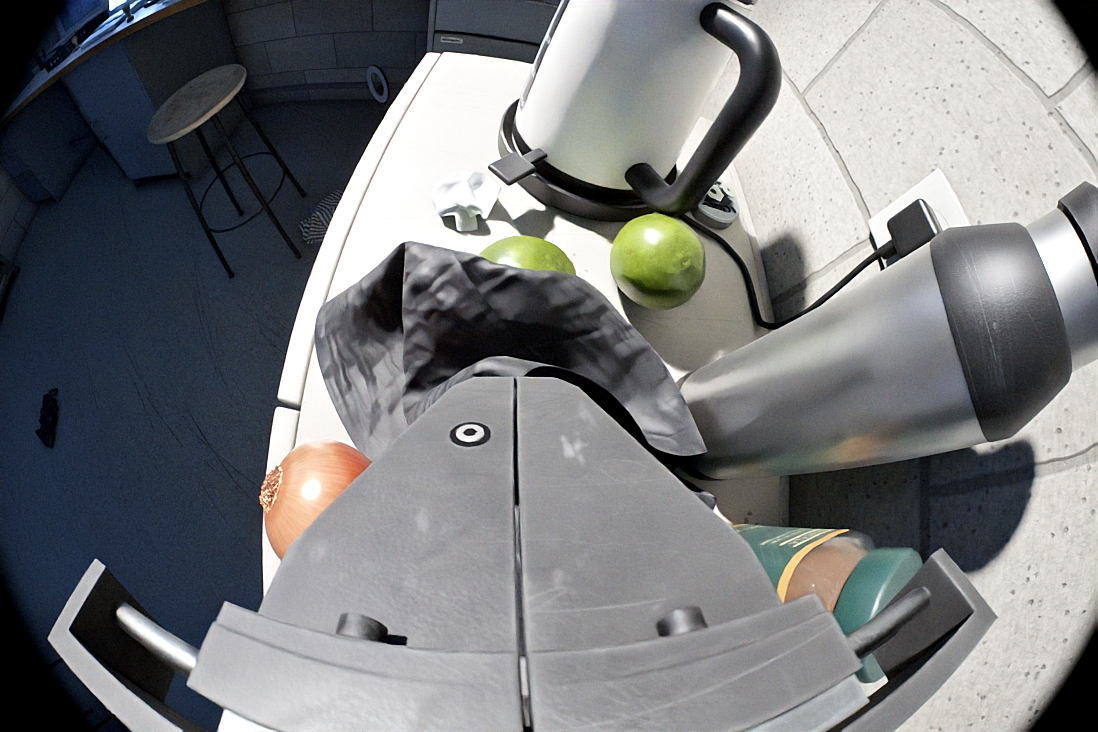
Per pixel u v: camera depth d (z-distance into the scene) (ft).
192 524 2.226
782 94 1.007
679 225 0.761
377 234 0.828
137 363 2.430
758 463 0.593
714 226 1.130
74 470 1.551
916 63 0.427
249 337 3.054
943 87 0.376
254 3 2.197
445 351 0.679
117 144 1.928
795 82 0.926
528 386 0.295
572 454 0.218
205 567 2.123
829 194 0.856
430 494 0.177
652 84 0.630
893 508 0.558
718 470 0.719
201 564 2.114
